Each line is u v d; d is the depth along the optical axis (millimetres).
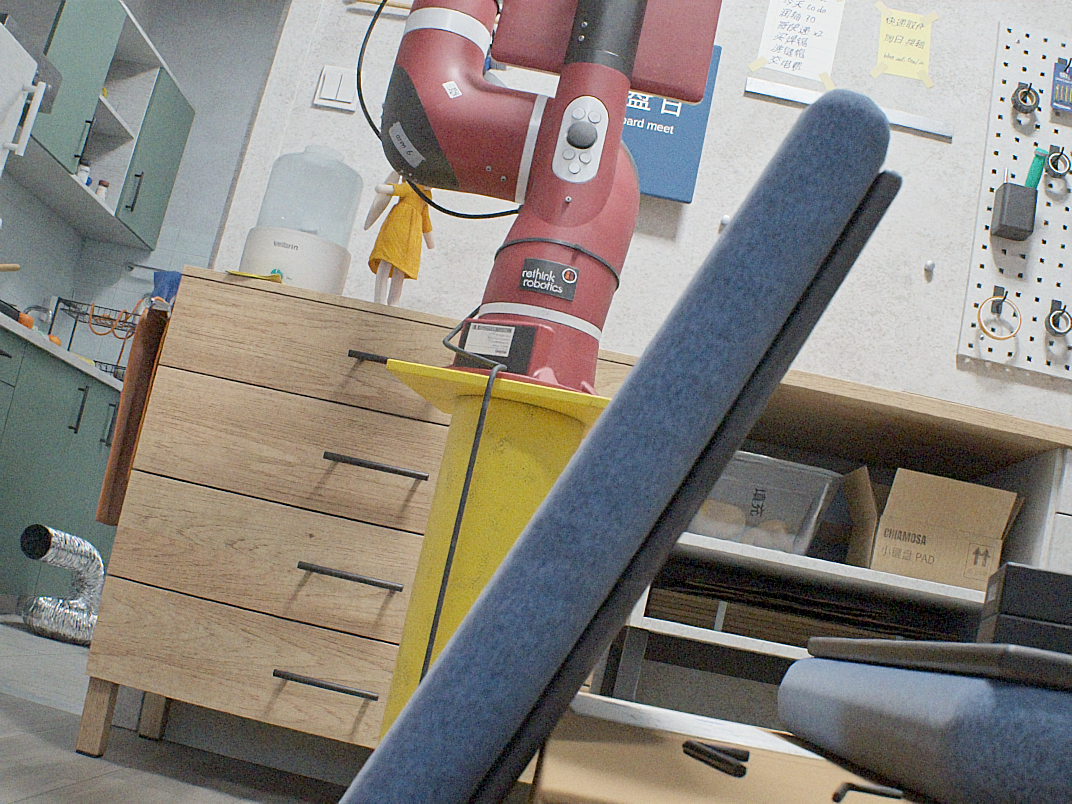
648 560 533
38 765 1809
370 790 505
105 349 5271
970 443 2018
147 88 4914
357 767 2357
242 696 1972
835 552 2392
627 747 562
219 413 2042
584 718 690
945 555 1921
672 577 2391
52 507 4134
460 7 1585
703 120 2494
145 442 2037
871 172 548
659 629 1867
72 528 4345
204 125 5421
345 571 1971
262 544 2008
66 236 5150
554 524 520
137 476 2028
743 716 2371
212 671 1978
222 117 5425
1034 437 1872
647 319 2492
